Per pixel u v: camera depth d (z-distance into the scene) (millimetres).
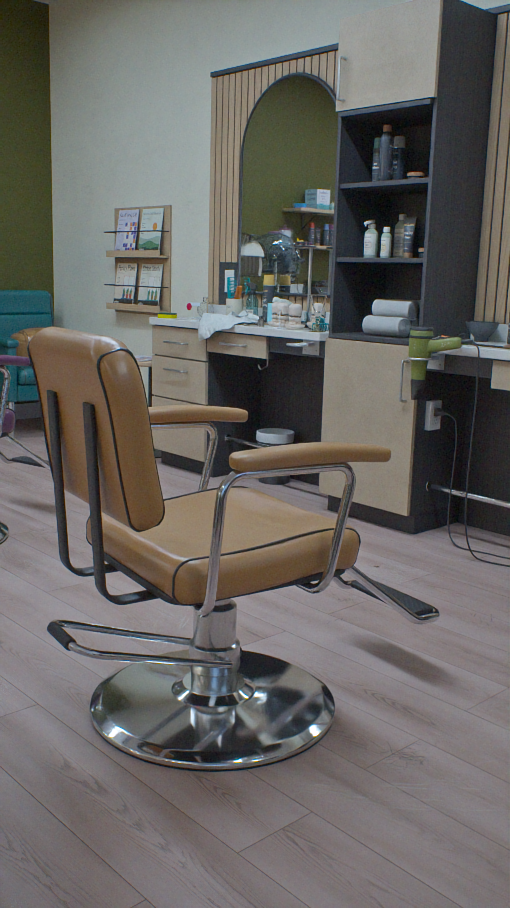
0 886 1506
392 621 2723
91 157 5661
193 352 4471
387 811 1751
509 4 3382
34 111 5882
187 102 4900
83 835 1648
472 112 3438
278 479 4453
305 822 1708
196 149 4890
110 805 1743
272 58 4336
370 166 3800
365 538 3585
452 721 2116
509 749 1997
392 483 3631
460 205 3487
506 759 1954
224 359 4486
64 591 2895
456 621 2738
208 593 1732
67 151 5862
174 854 1602
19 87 5784
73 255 5956
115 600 1818
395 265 3944
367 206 3830
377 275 3950
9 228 5902
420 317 3455
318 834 1672
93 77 5542
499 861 1609
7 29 5666
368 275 3910
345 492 1885
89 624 2030
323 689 2200
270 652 2473
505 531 3682
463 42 3329
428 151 3746
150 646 2489
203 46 4749
